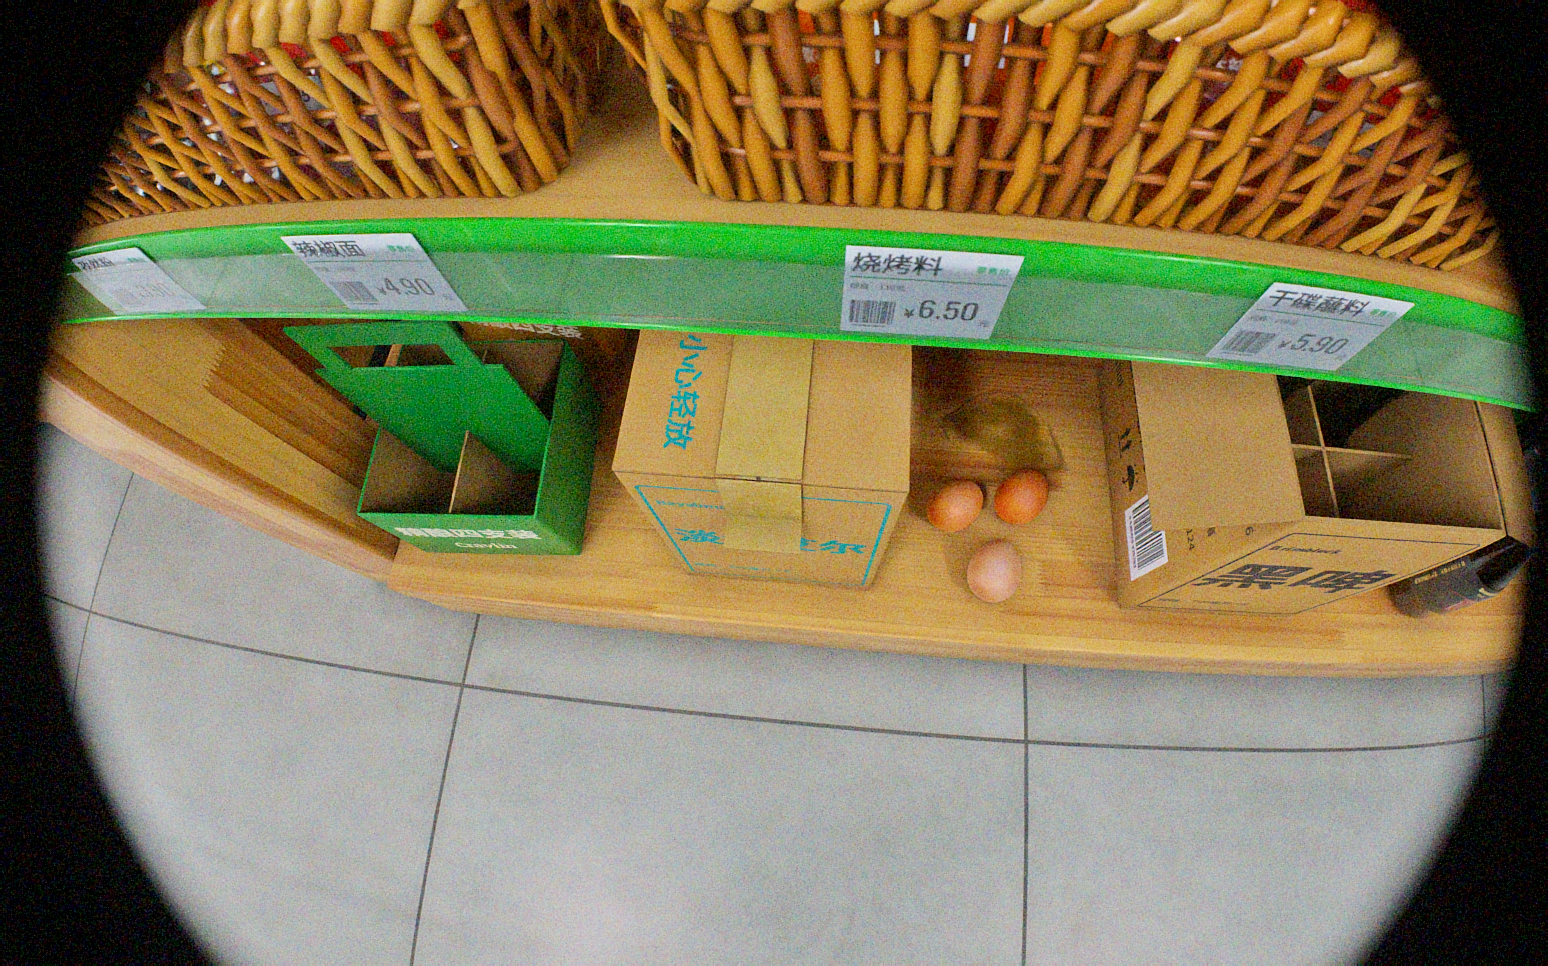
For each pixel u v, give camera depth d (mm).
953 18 135
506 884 612
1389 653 541
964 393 655
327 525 517
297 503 482
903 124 170
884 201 203
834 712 666
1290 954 553
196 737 667
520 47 166
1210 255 198
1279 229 190
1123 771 633
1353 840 589
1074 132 165
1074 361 665
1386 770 613
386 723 673
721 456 362
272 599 728
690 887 609
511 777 651
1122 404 592
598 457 642
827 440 366
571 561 603
